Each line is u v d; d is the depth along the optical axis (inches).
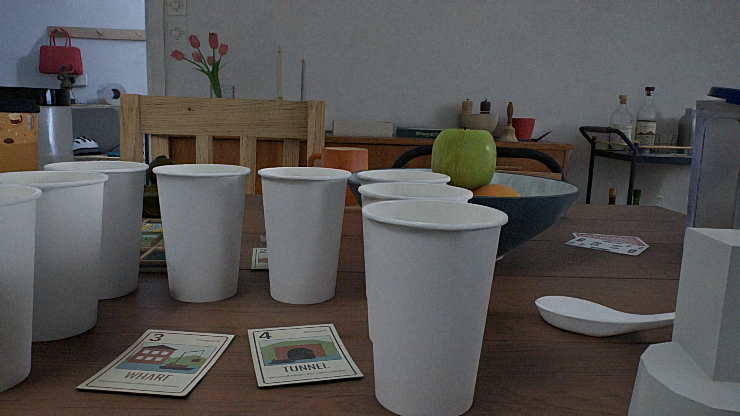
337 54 102.74
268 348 15.15
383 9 101.74
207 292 18.52
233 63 102.31
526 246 28.27
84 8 170.21
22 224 12.25
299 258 18.32
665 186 109.14
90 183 14.96
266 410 12.09
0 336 12.16
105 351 14.67
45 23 170.50
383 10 101.77
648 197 109.38
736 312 4.45
